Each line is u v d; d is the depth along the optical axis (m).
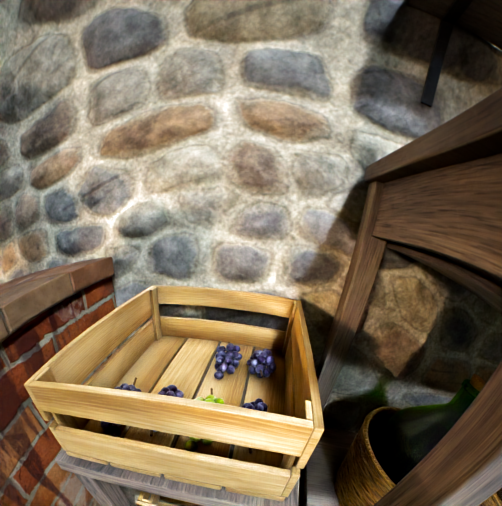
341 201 0.299
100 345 0.362
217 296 0.489
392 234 0.229
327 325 0.529
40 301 0.301
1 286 0.408
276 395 0.455
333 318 0.507
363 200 0.281
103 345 0.370
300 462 0.254
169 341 0.573
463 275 0.142
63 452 0.350
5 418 0.306
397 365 0.555
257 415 0.215
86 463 0.341
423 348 0.500
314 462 0.656
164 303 0.518
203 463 0.286
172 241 0.429
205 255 0.457
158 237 0.427
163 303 0.519
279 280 0.476
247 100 0.144
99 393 0.224
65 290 0.349
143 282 0.522
